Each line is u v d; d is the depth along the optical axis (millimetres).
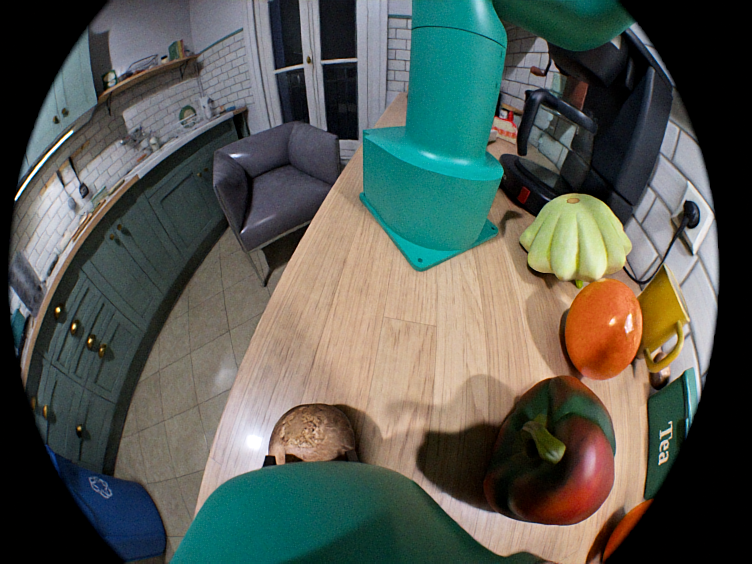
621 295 67
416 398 116
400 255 190
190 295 1231
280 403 114
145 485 366
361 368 129
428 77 109
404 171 152
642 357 79
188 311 1148
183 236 1167
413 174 147
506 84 681
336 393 119
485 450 90
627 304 61
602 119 127
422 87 118
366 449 98
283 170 1242
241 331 1085
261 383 121
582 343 89
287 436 77
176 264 1128
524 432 55
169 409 730
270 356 133
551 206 150
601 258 96
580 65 84
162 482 439
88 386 330
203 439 682
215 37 861
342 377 126
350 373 127
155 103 825
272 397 115
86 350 375
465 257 188
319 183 1169
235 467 84
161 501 354
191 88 1118
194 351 978
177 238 1107
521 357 125
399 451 97
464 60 88
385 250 194
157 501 340
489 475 65
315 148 1058
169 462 537
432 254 183
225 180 806
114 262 616
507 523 54
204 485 70
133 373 747
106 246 547
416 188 153
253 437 98
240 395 114
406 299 161
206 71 1108
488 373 122
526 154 209
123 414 572
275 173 1209
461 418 106
